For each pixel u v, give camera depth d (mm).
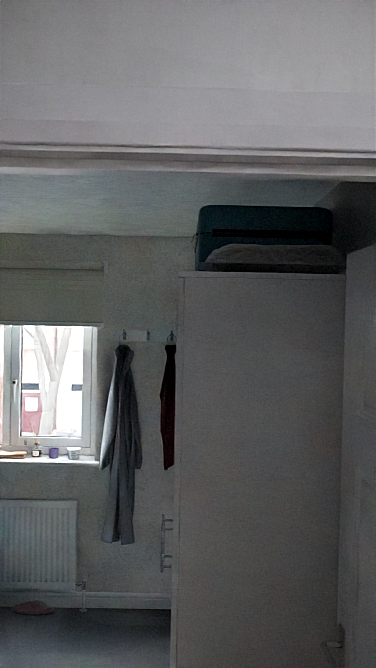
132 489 3966
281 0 682
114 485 3868
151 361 3993
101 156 705
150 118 669
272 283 1690
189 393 1695
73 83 682
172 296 3984
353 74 685
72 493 4008
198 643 1712
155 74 683
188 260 3979
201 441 1698
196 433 1698
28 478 4003
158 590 4030
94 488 4009
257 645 1714
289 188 2462
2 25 680
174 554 1707
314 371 1697
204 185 2439
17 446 4155
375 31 684
